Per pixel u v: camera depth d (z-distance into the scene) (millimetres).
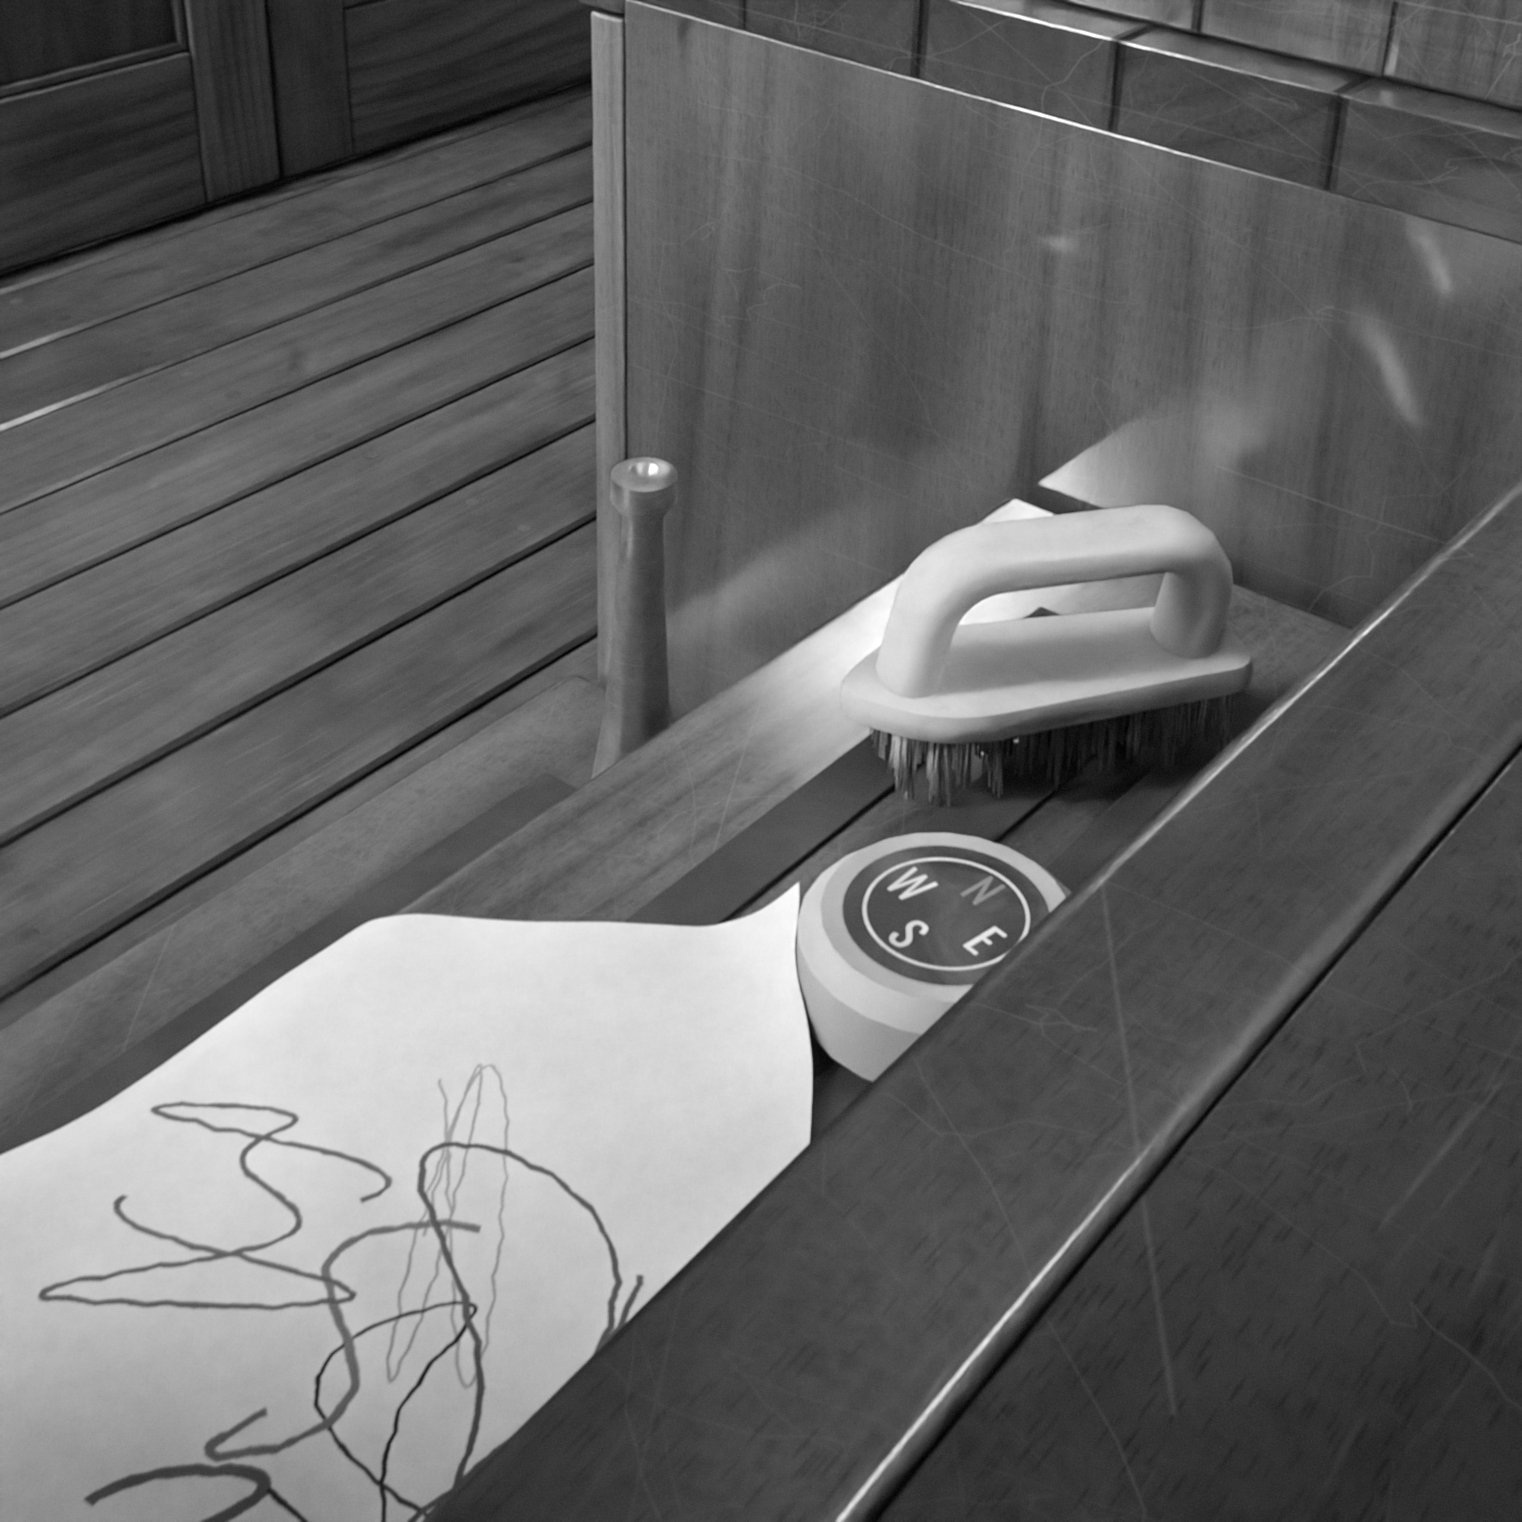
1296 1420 294
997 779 721
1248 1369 300
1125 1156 329
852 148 907
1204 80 797
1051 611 826
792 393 974
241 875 1283
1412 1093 345
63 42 1980
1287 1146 334
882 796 725
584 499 1678
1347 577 830
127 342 1890
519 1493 278
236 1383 524
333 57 2213
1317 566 836
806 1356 296
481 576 1579
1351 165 773
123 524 1625
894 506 959
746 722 758
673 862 691
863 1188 321
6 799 1340
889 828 710
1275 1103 342
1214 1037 351
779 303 961
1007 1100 337
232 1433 513
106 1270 551
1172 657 734
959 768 723
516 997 634
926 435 934
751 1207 319
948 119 873
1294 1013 359
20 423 1763
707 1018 629
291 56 2171
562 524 1644
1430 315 774
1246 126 793
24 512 1636
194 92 2097
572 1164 581
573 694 1110
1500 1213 326
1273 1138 335
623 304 1022
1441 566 481
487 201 2203
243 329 1921
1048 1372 298
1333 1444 291
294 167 2214
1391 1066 350
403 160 2292
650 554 835
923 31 866
